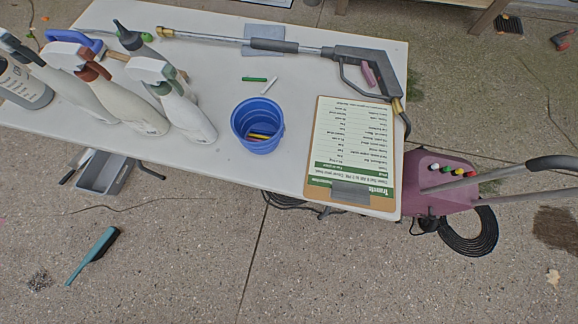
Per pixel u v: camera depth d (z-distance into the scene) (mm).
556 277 1061
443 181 790
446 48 1667
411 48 1674
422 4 1865
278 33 702
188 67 674
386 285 1077
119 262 1140
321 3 1895
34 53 398
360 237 1164
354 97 619
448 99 1489
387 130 571
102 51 684
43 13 1916
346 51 639
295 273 1105
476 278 1081
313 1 1837
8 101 637
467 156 1328
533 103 1463
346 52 637
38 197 1282
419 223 1158
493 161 1312
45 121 608
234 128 481
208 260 1135
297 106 611
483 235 1147
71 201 1269
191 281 1100
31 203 1269
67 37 678
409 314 1030
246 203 1245
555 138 1362
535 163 411
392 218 494
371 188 513
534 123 1406
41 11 1927
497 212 1199
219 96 629
